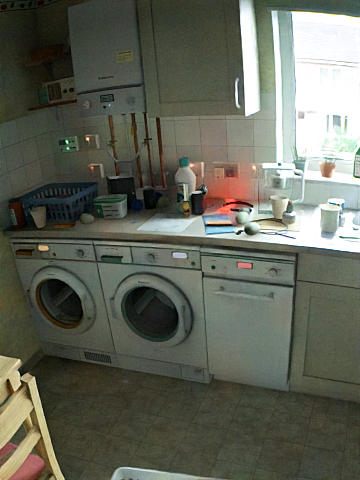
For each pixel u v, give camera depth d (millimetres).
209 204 2331
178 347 2432
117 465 2107
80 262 2298
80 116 2062
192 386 2540
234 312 2147
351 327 2016
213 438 2210
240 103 1772
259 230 1913
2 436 1175
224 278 2070
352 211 2149
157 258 2120
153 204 2298
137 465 2101
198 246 2012
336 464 2016
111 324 2497
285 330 2109
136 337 2429
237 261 1967
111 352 2637
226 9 1487
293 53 1930
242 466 2055
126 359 2632
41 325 2708
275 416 2302
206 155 2288
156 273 2181
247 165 2250
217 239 1931
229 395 2458
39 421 1359
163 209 2313
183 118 2192
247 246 1903
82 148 2488
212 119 2147
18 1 1733
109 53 1791
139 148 2382
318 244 1813
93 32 1727
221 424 2284
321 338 2111
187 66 1733
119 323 2472
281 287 1977
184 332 2238
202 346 2369
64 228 2208
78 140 2460
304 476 1978
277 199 2075
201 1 1491
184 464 2089
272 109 2013
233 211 2190
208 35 1605
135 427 2307
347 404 2331
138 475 1756
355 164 2121
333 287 1918
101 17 1660
